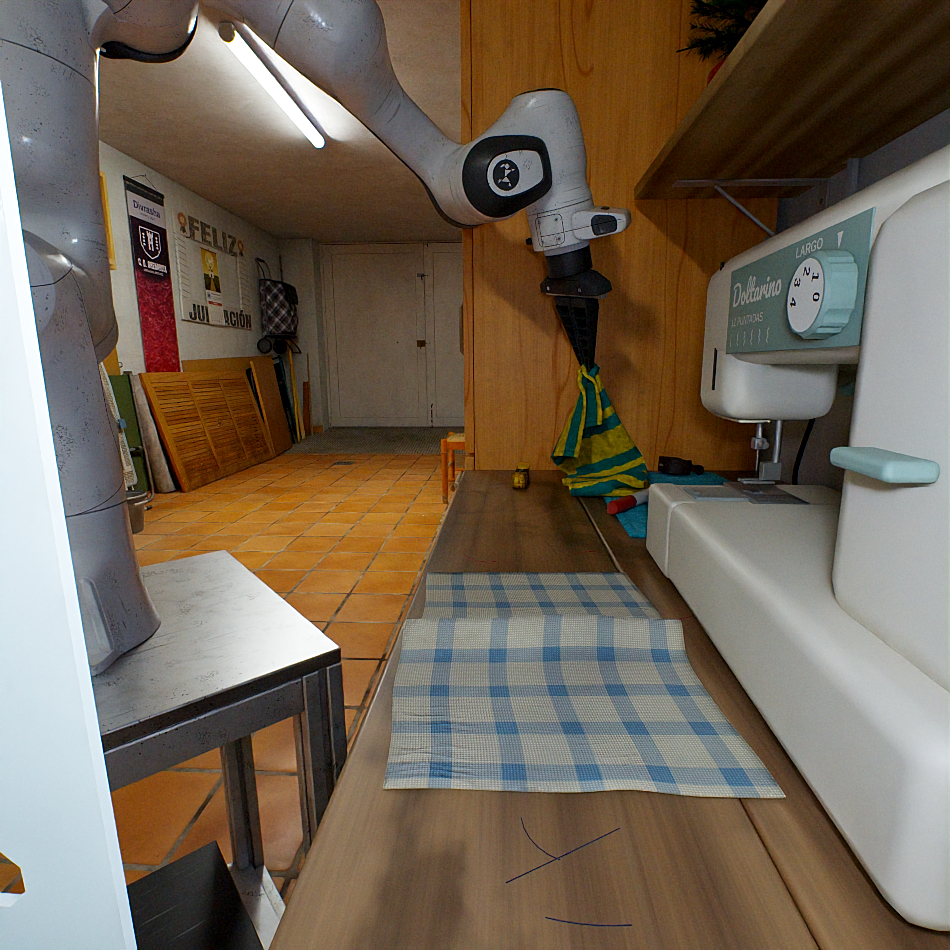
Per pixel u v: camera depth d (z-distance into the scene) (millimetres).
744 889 198
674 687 322
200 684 471
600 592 460
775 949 177
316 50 535
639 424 1012
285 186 4643
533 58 904
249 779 857
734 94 559
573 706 306
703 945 179
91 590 491
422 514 3542
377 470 5054
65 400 466
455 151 686
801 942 179
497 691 321
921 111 594
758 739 280
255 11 516
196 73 2840
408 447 6255
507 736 281
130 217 3934
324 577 2488
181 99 3115
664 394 999
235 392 5338
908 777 170
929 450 193
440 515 3516
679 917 188
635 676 334
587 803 239
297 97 3109
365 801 241
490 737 281
